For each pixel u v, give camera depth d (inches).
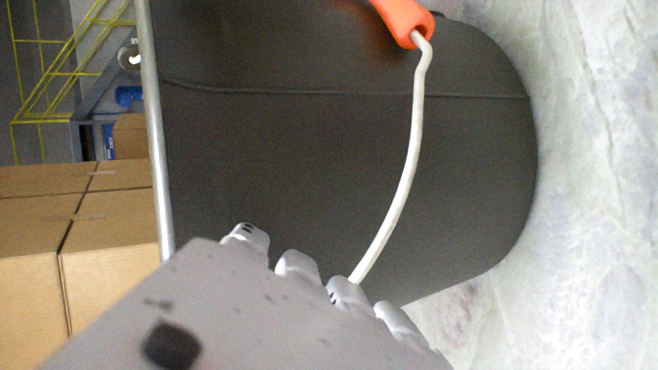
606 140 9.78
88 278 32.21
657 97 8.73
